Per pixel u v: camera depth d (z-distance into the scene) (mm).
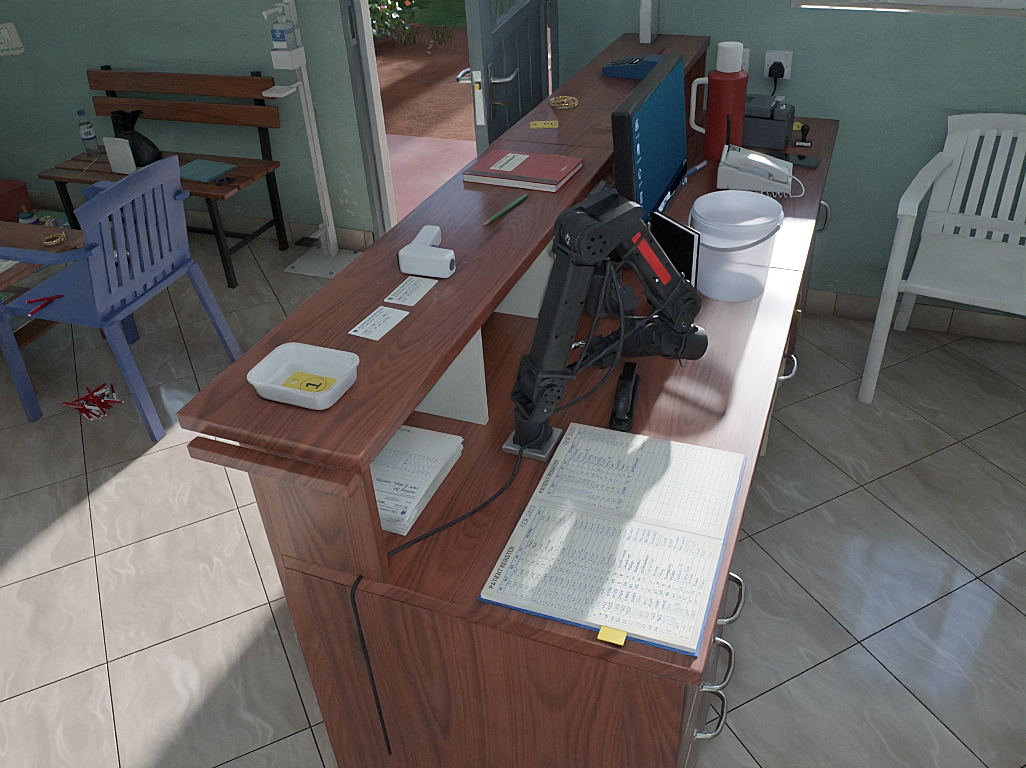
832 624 2037
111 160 3638
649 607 1155
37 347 3334
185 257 2916
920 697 1856
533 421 1402
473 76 2339
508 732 1324
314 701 1935
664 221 1714
